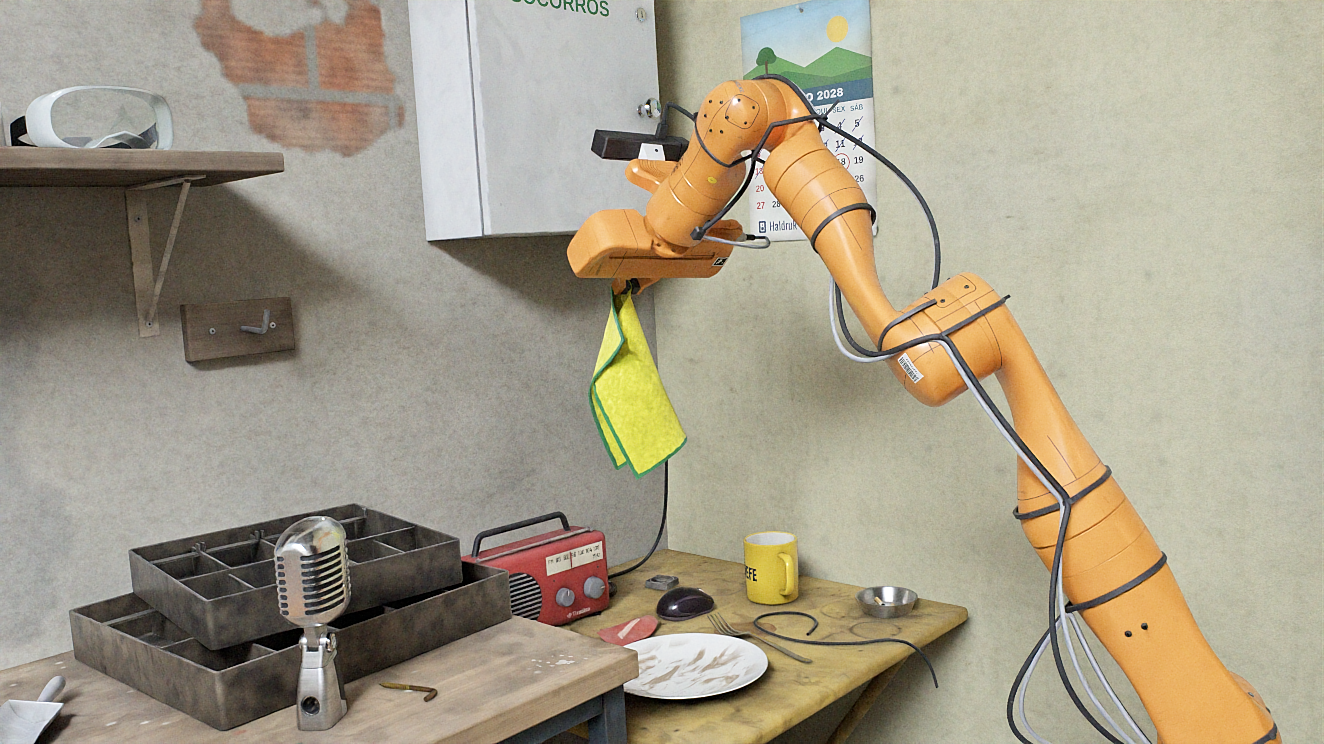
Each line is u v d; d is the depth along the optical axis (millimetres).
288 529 984
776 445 1792
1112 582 911
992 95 1468
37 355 1202
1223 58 1269
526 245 1719
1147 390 1376
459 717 996
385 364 1536
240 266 1374
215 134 1344
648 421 1313
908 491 1632
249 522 1394
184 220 1319
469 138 1483
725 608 1617
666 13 1841
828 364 1703
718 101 1063
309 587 966
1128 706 1440
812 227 1019
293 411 1434
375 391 1525
